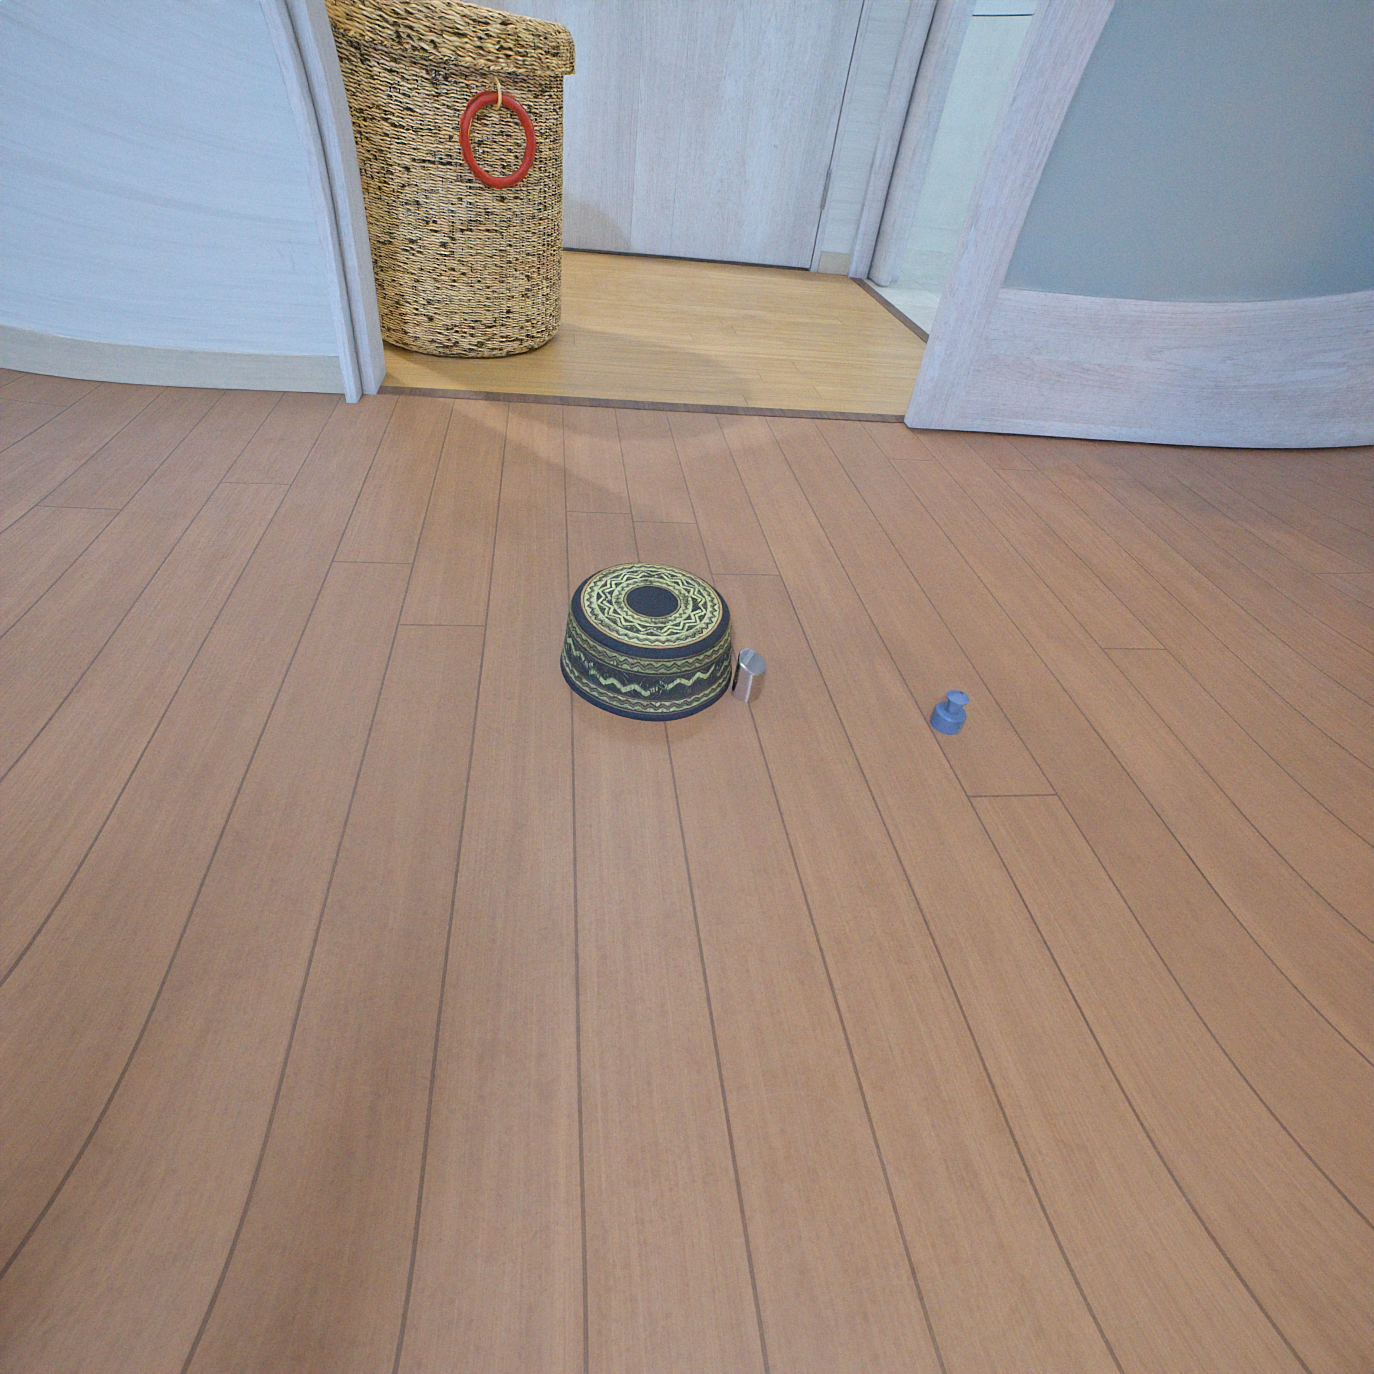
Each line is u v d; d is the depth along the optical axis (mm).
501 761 674
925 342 1840
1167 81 1106
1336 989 586
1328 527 1238
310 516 956
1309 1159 494
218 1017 485
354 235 1120
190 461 1036
